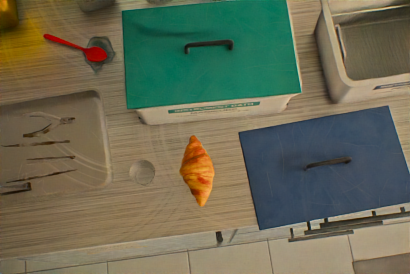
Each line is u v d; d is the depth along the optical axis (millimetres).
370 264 1737
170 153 937
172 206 908
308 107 961
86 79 983
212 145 940
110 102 968
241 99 834
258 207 897
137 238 891
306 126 941
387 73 975
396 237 1767
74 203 911
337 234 1360
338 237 1769
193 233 898
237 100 833
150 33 867
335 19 986
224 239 1462
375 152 924
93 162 931
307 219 890
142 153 938
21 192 916
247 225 896
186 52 848
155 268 1746
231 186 917
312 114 956
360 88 874
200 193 890
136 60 853
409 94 966
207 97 831
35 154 937
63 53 1001
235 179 921
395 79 841
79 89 977
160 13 879
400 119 951
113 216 903
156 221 900
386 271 1730
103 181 920
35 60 997
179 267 1746
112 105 967
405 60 983
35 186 919
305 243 1765
